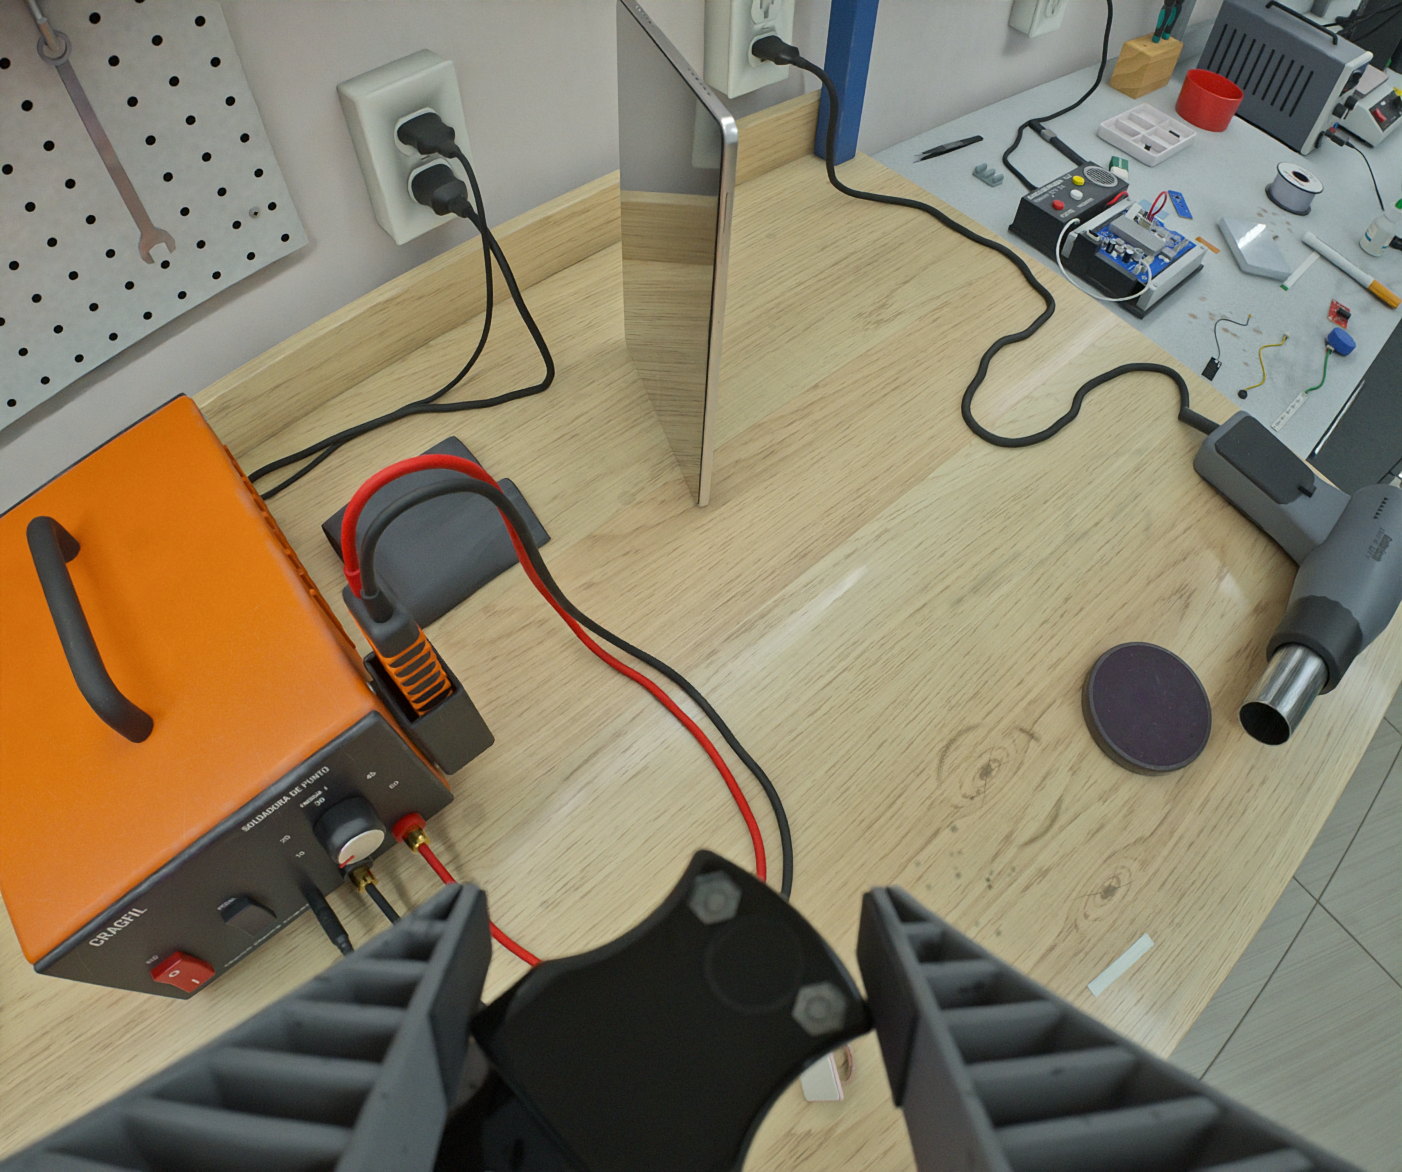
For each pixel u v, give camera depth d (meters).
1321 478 0.573
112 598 0.344
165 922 0.306
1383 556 0.451
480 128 0.548
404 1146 0.068
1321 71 0.925
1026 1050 0.081
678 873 0.424
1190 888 0.419
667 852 0.430
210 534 0.363
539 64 0.540
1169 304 0.743
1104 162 0.874
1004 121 0.908
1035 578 0.519
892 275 0.665
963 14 0.801
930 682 0.482
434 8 0.456
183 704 0.320
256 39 0.395
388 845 0.409
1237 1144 0.061
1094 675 0.473
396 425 0.572
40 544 0.316
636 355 0.584
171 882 0.291
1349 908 1.242
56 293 0.393
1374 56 1.208
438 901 0.100
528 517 0.516
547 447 0.563
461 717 0.380
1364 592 0.442
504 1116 0.086
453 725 0.380
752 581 0.513
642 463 0.557
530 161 0.600
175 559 0.356
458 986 0.089
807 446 0.568
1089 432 0.584
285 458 0.543
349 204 0.520
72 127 0.340
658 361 0.526
